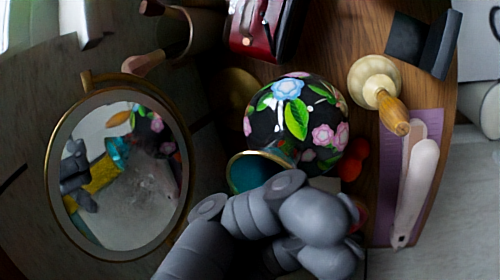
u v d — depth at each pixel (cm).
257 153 12.4
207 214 7.5
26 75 8.0
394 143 28.2
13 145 6.8
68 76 14.2
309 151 17.9
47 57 10.6
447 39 10.6
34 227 7.9
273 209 7.1
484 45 38.6
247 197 7.6
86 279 12.5
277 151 13.7
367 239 40.9
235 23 20.0
